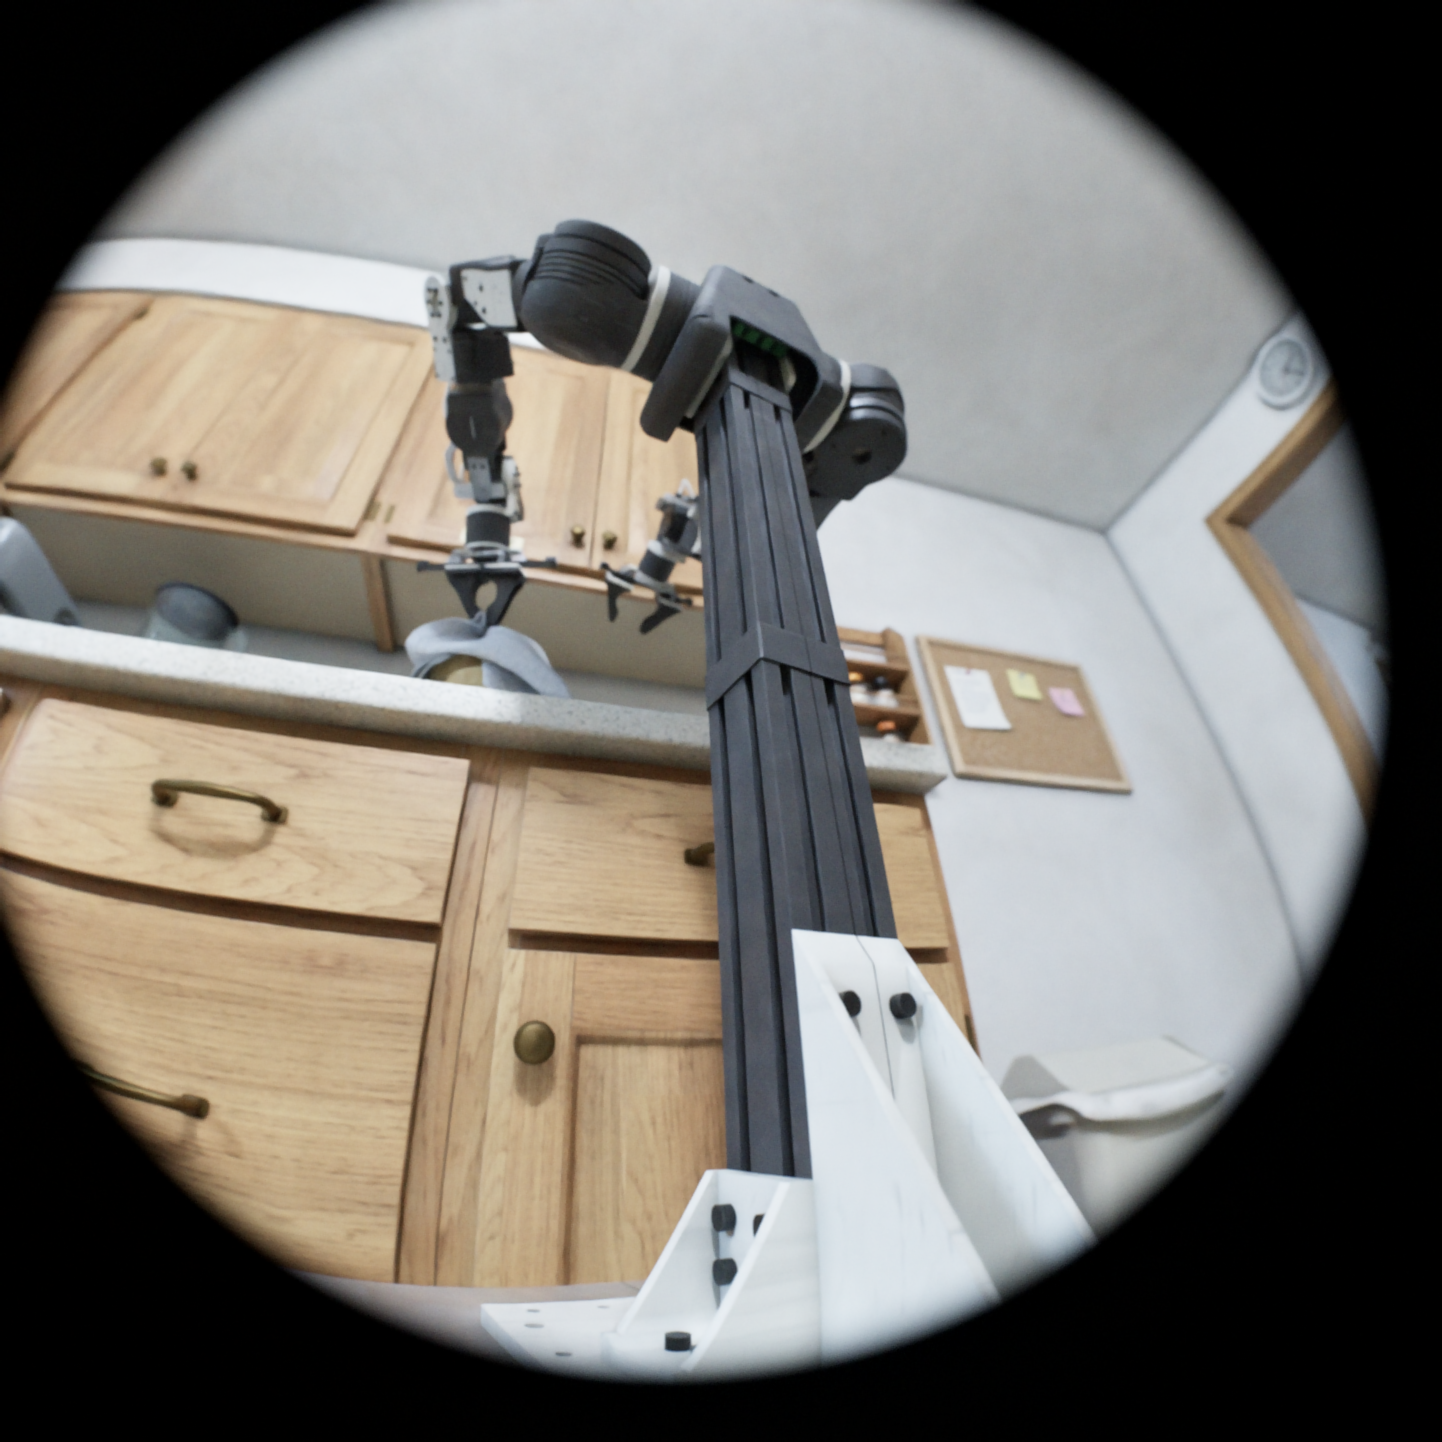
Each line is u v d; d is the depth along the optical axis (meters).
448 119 1.350
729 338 0.531
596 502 1.321
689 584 1.187
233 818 0.490
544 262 0.511
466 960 0.495
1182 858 1.530
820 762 0.316
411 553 1.089
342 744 0.573
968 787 1.488
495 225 1.563
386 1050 0.426
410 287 1.579
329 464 1.141
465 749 0.602
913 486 2.232
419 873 0.507
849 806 0.318
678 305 0.529
